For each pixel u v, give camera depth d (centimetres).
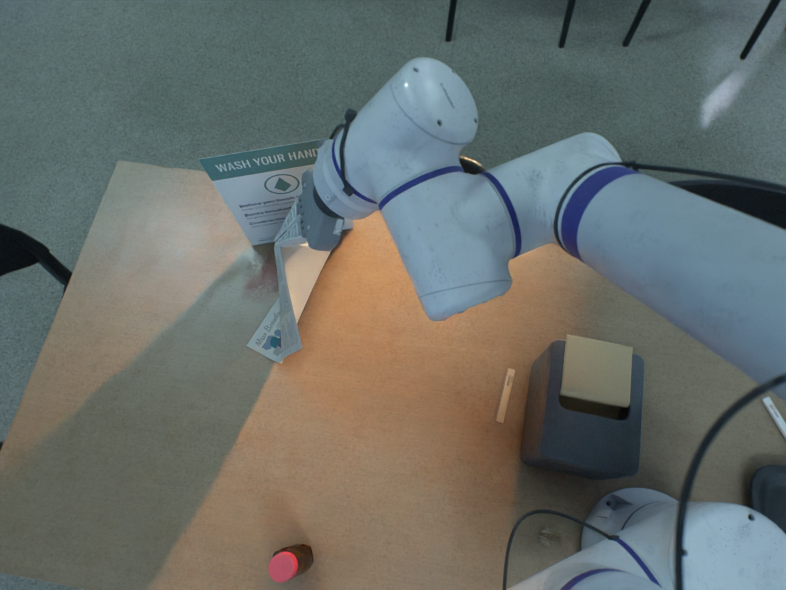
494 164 201.4
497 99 212.0
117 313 104.5
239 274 107.1
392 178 54.6
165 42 225.1
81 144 207.5
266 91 215.2
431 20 227.1
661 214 42.4
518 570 87.7
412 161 53.9
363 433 95.8
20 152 206.6
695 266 38.2
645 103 210.2
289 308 79.9
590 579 57.6
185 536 90.3
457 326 102.5
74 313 104.7
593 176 50.3
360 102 212.5
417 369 99.7
